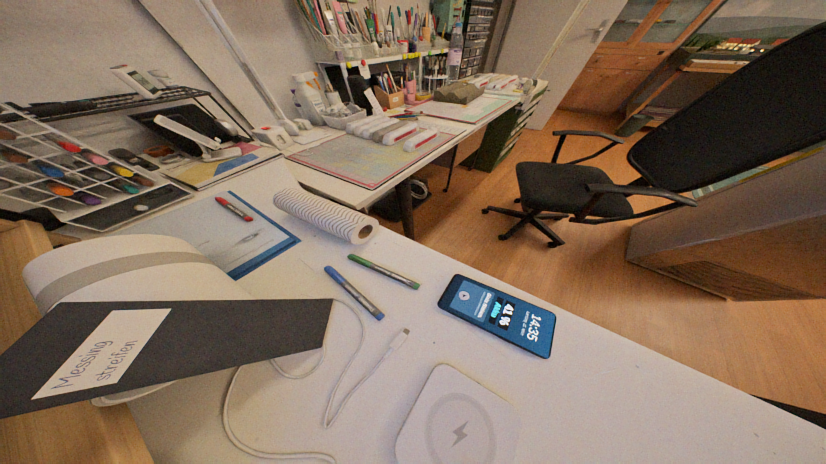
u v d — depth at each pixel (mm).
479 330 230
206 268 218
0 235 265
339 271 286
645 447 166
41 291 159
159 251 208
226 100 631
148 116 502
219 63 574
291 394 191
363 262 282
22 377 98
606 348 217
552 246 1110
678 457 162
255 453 163
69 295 155
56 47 395
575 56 1728
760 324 843
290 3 616
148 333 131
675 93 2443
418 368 205
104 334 119
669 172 689
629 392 191
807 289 705
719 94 604
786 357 760
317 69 782
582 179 887
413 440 164
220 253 301
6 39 359
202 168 456
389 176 517
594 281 988
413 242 324
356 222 274
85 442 132
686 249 833
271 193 421
